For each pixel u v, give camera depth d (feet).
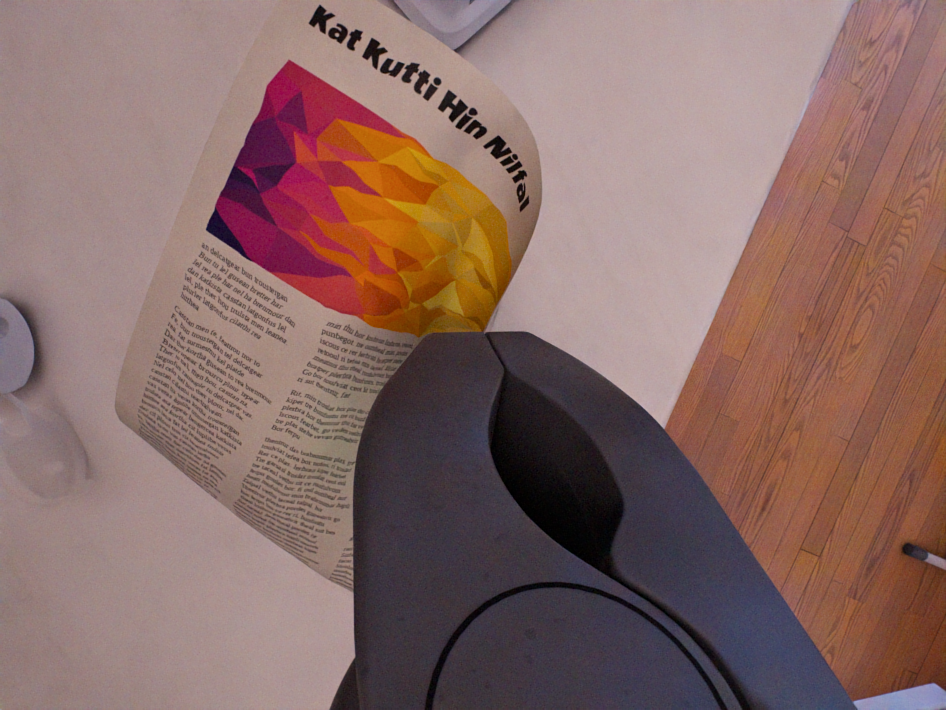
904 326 4.223
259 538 0.854
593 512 0.340
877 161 4.099
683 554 0.273
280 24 0.520
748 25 0.871
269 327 0.573
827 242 4.107
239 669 0.866
